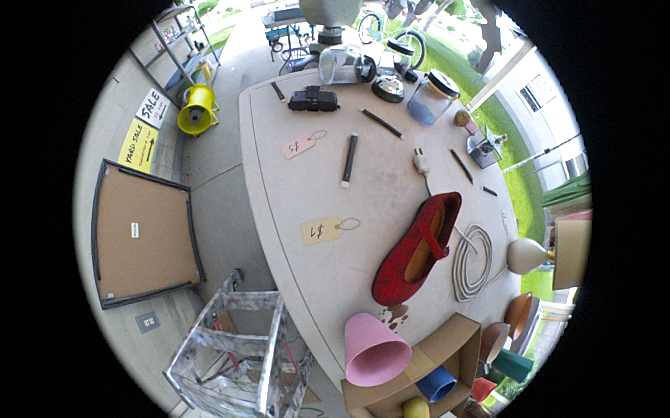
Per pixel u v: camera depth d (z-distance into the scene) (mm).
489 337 135
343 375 163
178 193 782
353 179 228
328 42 283
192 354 215
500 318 191
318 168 227
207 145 999
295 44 1437
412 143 253
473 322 139
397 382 116
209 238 867
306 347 777
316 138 237
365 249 210
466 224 231
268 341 328
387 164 238
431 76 166
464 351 151
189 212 853
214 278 816
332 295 194
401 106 273
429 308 197
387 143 247
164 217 606
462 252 214
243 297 566
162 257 507
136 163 382
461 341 123
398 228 219
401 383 111
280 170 223
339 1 126
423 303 198
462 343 118
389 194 228
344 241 210
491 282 212
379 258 209
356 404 96
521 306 136
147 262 381
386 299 170
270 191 215
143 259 358
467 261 211
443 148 261
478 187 253
